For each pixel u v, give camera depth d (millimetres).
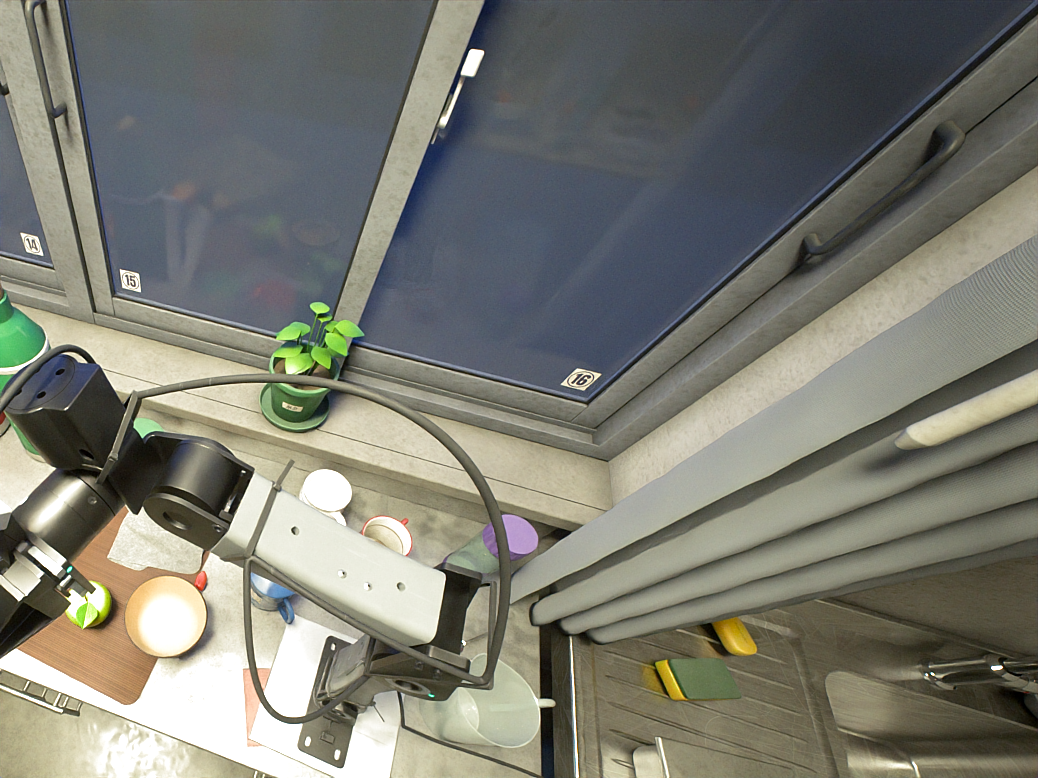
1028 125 405
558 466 845
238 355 937
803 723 759
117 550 857
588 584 704
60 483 344
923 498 407
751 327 608
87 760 1438
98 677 757
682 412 724
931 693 781
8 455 971
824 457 473
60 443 309
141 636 764
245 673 768
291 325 787
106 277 893
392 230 653
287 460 960
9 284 1030
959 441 355
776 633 832
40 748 1451
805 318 572
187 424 971
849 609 788
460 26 471
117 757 1444
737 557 547
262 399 899
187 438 344
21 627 356
